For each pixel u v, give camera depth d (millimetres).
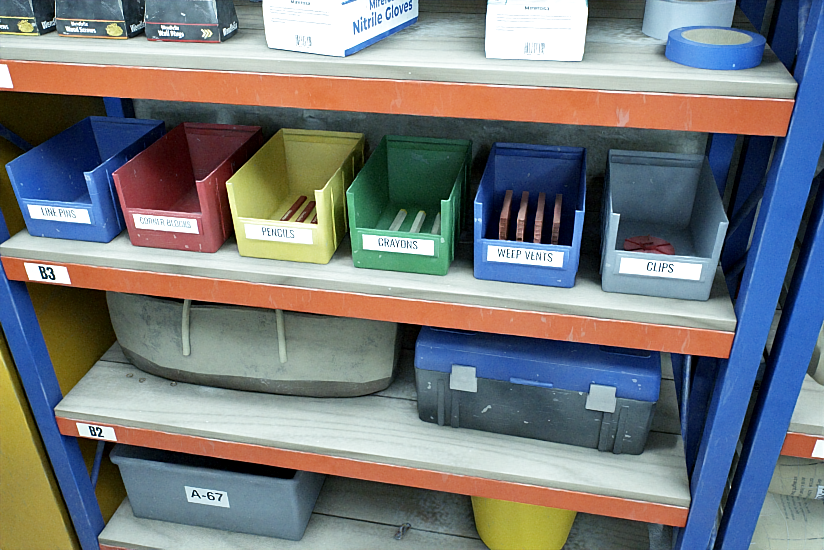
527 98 896
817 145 852
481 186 1078
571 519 1446
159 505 1555
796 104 835
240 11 1179
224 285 1137
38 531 1570
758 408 1072
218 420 1336
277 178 1280
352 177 1212
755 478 1114
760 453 1089
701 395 1563
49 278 1202
